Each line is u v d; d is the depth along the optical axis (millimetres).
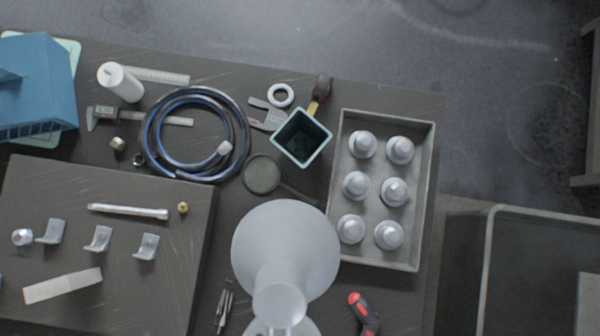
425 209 831
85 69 868
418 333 800
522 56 1714
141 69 867
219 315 781
